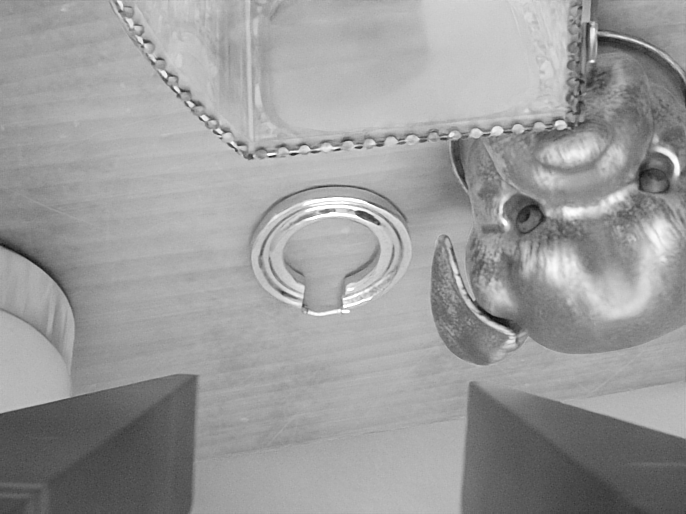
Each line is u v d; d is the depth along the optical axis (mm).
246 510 523
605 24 412
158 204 429
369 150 428
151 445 92
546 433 88
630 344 390
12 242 430
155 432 93
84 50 392
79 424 84
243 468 538
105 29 389
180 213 433
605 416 95
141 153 417
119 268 443
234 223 438
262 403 490
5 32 385
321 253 451
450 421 547
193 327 463
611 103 370
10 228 427
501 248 387
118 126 409
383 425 507
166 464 97
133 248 439
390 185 438
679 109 393
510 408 97
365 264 457
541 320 386
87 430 83
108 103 404
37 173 416
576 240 376
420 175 437
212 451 502
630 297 377
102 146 413
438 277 407
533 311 387
